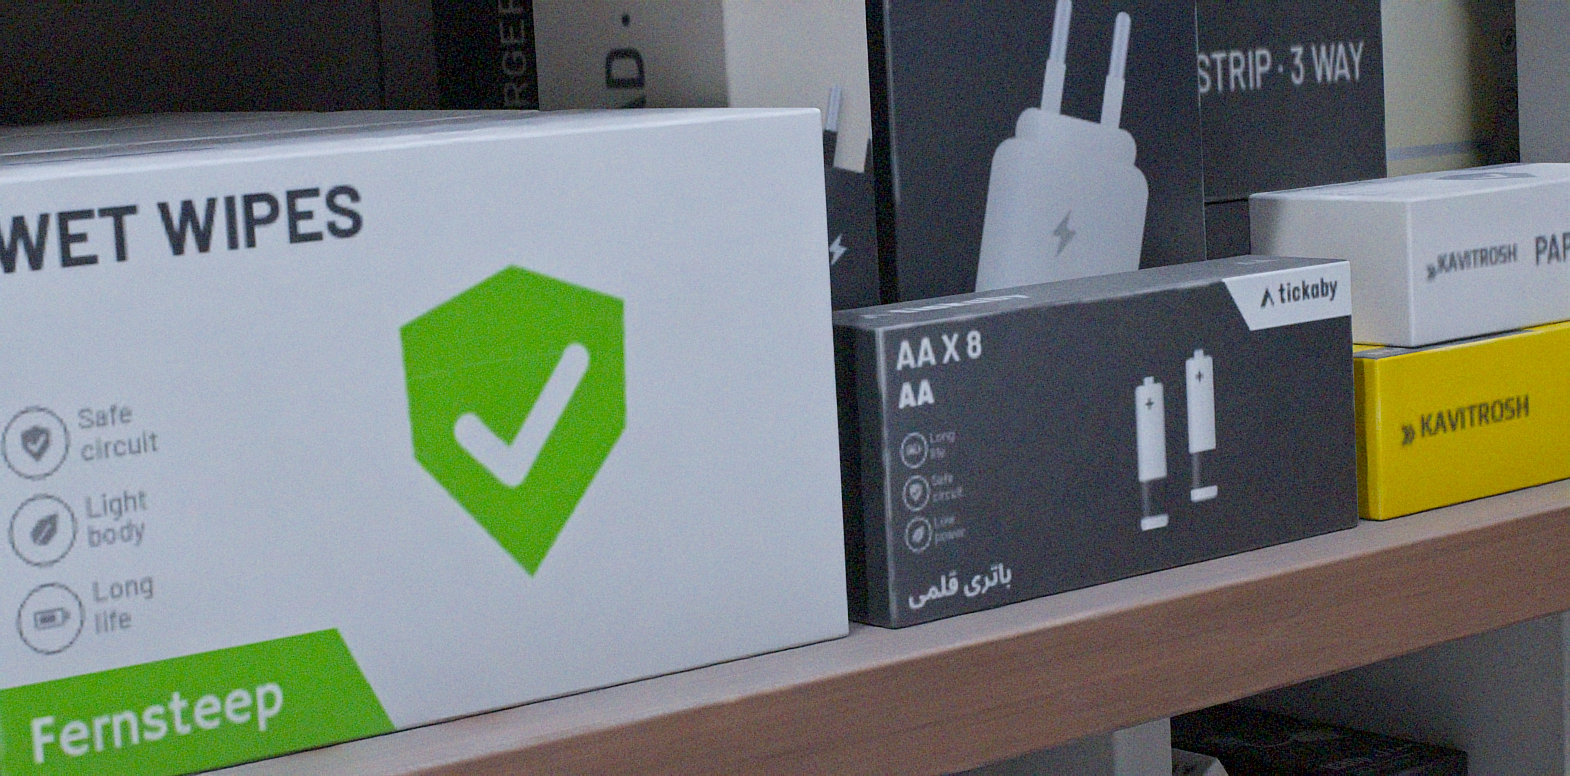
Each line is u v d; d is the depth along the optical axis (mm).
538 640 391
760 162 407
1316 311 472
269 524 367
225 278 362
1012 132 472
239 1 641
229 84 641
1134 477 451
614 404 396
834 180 451
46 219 348
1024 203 474
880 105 459
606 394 395
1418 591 471
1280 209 509
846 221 453
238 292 363
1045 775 605
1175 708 440
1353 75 587
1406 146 635
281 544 368
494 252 384
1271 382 467
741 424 408
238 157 363
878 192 461
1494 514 486
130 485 356
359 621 375
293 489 369
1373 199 493
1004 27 470
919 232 462
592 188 392
